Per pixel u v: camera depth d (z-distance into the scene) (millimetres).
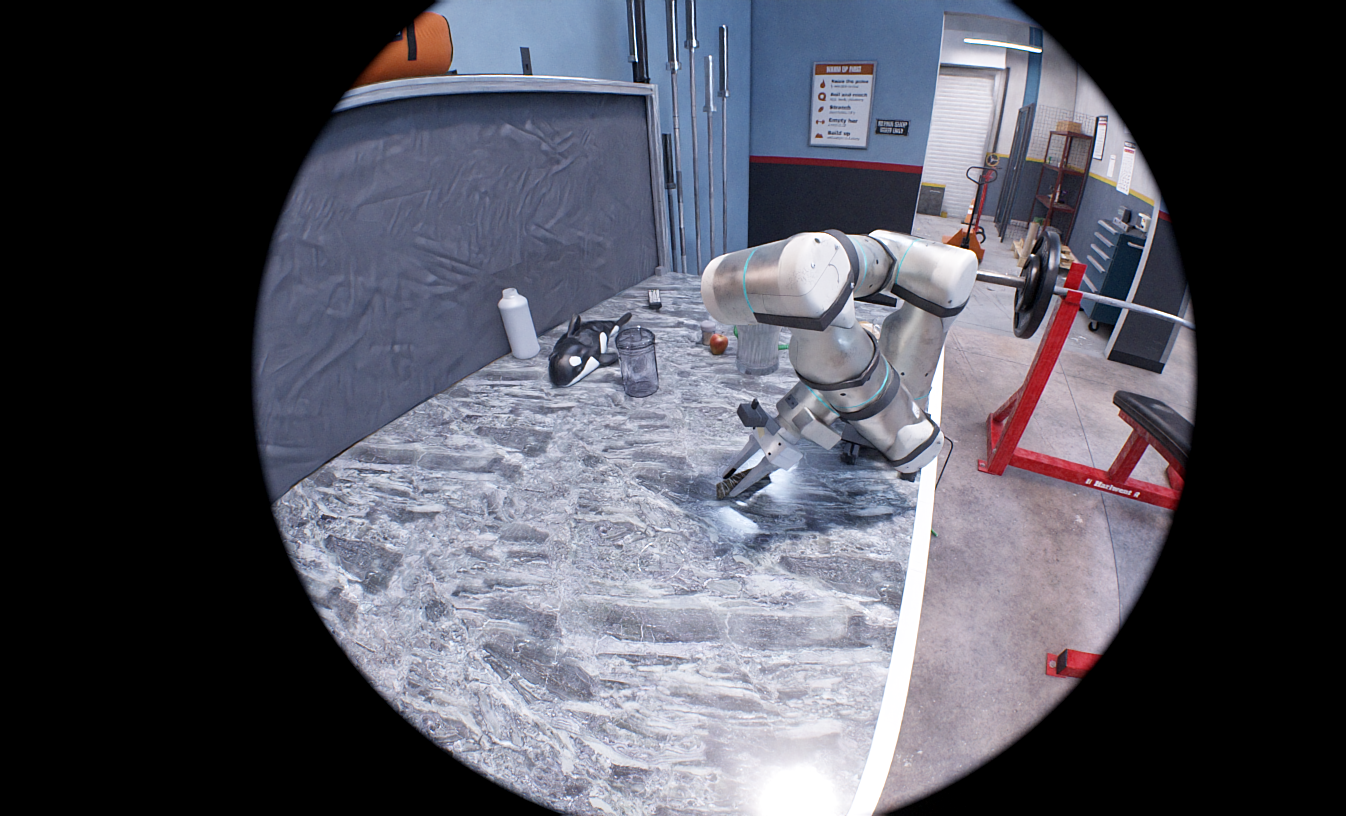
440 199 995
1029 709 1078
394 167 867
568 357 1134
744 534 735
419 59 927
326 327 818
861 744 451
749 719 485
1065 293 1505
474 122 1013
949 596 1474
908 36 2625
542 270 1369
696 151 2012
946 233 6490
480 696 491
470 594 624
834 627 588
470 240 1104
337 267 810
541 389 1137
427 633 560
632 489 827
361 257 859
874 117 3015
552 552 700
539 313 1404
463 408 1061
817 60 2986
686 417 1025
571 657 549
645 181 1740
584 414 1039
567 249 1447
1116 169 4001
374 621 562
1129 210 3528
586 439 957
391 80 833
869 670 532
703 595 637
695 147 2000
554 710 486
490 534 727
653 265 1943
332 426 875
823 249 435
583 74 1866
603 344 1267
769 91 3268
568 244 1445
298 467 802
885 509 776
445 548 696
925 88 2753
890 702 495
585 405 1072
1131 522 1669
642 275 1882
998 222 6823
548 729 465
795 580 657
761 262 463
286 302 723
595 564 682
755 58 3179
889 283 691
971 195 7410
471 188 1061
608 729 471
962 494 1905
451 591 625
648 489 827
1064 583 1465
